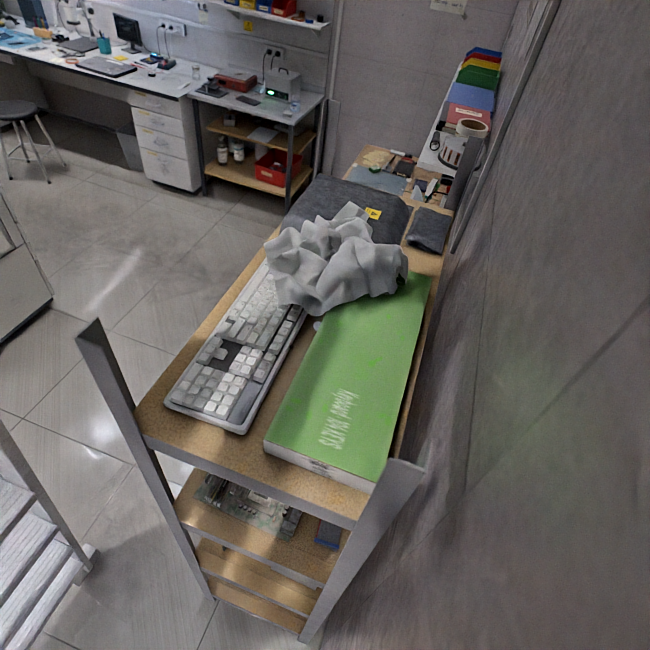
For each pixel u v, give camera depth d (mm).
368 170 2311
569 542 225
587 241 333
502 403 408
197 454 591
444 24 2591
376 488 463
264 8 2680
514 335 441
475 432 466
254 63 3103
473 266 871
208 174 3230
